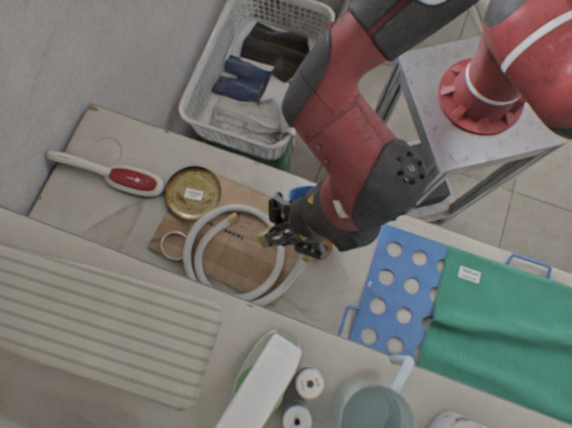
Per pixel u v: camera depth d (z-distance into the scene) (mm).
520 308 877
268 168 963
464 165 1008
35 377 503
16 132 835
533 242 1762
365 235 571
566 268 1734
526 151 1018
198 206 933
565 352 853
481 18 1729
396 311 883
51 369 505
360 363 510
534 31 673
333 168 482
